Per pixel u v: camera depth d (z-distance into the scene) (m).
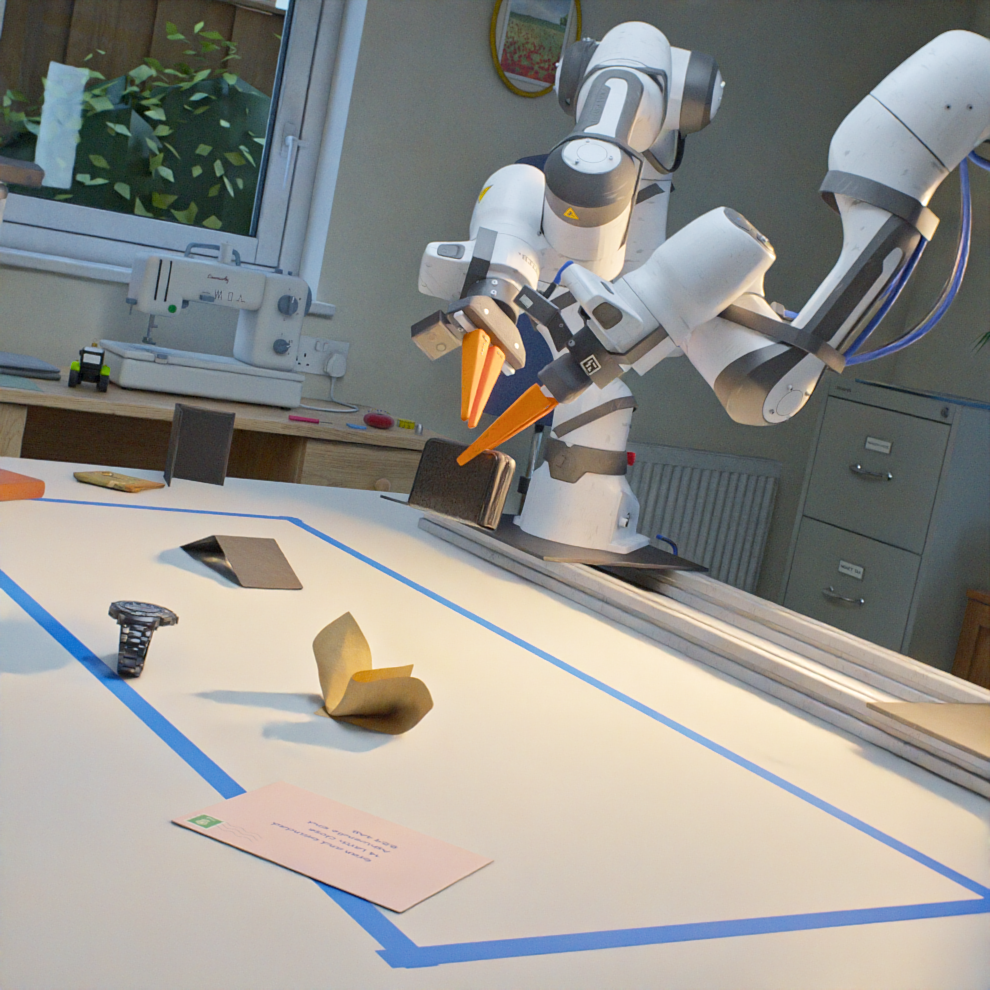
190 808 1.139
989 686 3.769
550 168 1.756
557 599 2.121
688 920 1.106
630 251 2.225
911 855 1.337
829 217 4.559
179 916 0.962
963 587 3.862
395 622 1.819
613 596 2.056
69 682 1.374
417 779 1.294
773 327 1.571
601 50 1.996
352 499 2.617
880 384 4.018
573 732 1.512
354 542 2.251
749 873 1.222
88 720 1.285
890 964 1.096
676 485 4.364
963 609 3.878
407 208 3.900
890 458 3.916
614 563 2.216
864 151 1.553
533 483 2.353
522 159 3.747
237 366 3.415
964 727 1.626
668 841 1.259
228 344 3.744
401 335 3.963
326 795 1.217
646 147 1.971
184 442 2.490
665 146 2.202
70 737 1.238
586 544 2.285
